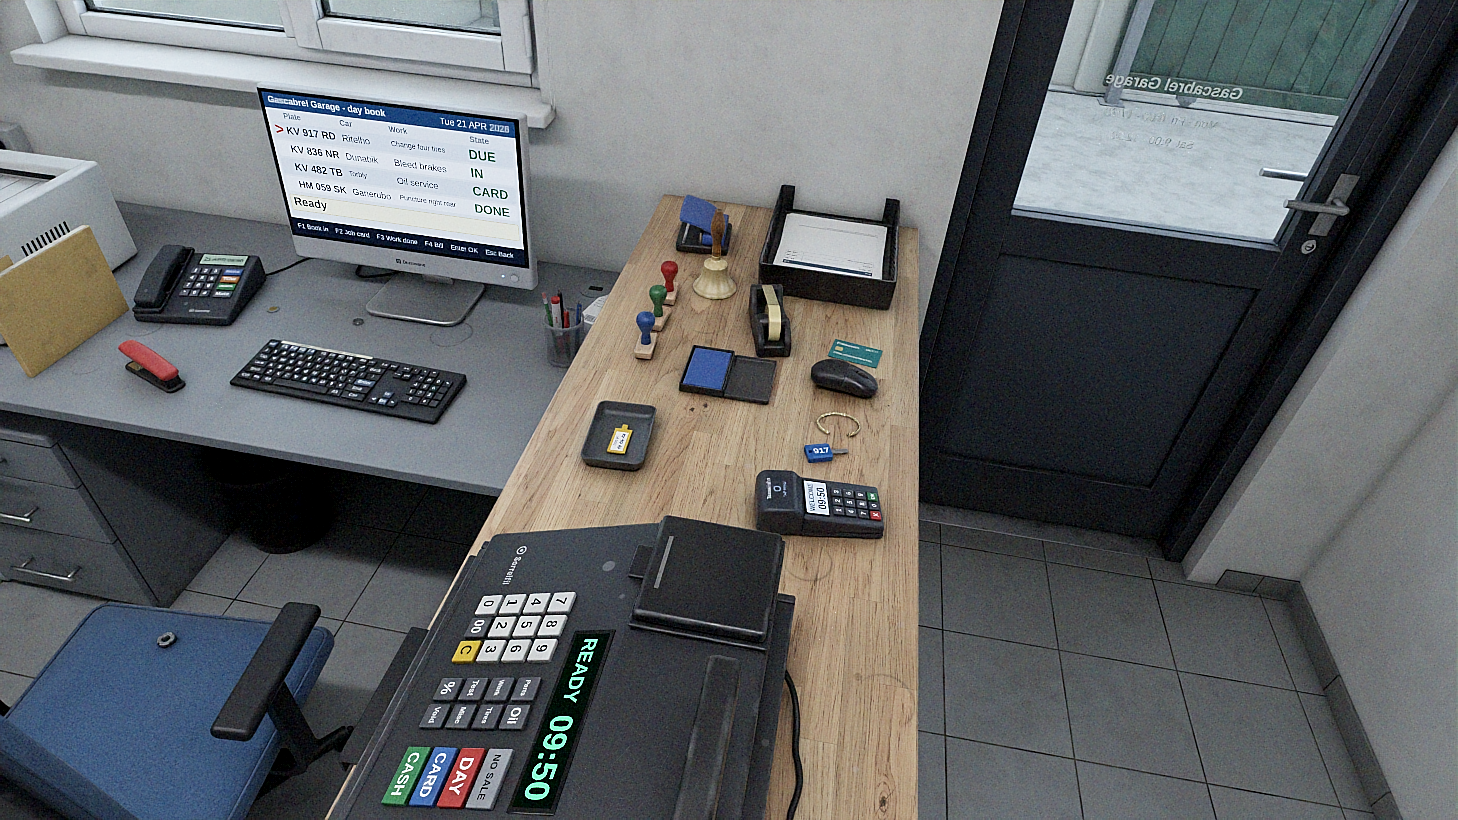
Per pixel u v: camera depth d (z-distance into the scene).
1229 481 2.160
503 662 0.751
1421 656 1.785
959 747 1.904
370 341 1.724
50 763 0.918
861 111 1.656
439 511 2.353
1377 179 1.675
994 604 2.224
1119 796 1.836
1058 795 1.830
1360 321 1.756
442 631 0.839
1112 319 2.014
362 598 2.112
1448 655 1.712
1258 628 2.215
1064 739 1.934
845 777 0.849
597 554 0.831
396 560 2.212
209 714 1.368
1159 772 1.885
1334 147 1.678
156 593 2.003
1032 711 1.986
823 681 0.933
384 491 2.398
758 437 1.241
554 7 1.628
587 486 1.142
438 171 1.623
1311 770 1.909
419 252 1.736
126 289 1.814
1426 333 1.747
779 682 0.818
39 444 1.653
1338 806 1.846
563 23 1.645
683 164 1.794
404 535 2.279
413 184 1.647
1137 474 2.305
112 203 1.822
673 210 1.783
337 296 1.843
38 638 1.963
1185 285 1.926
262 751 1.341
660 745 0.662
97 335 1.683
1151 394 2.131
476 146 1.580
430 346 1.724
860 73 1.610
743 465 1.193
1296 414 1.928
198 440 1.488
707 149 1.763
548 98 1.750
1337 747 1.958
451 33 1.769
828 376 1.313
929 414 2.276
